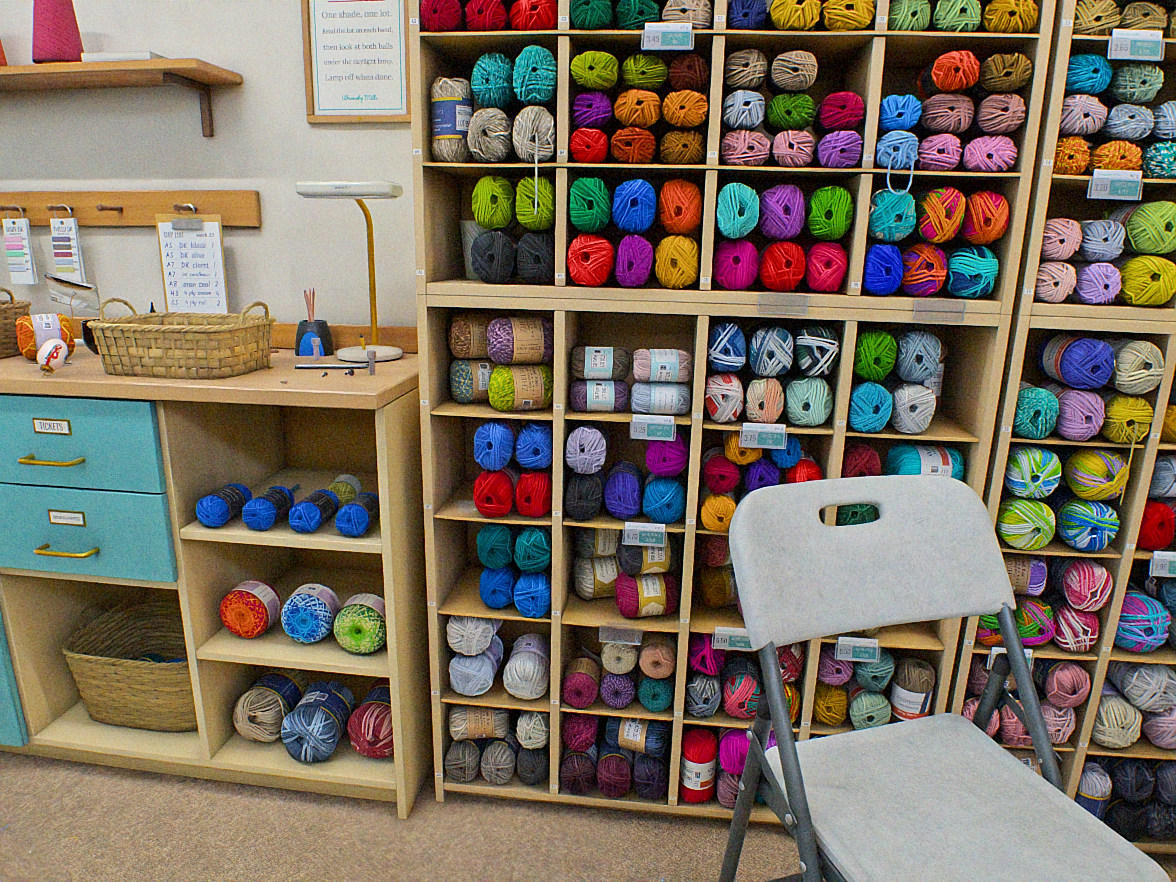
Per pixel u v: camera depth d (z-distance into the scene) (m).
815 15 1.133
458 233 1.502
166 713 1.633
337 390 1.304
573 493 1.386
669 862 1.456
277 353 1.692
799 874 1.238
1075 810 0.987
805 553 1.107
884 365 1.268
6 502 1.445
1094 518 1.284
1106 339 1.287
